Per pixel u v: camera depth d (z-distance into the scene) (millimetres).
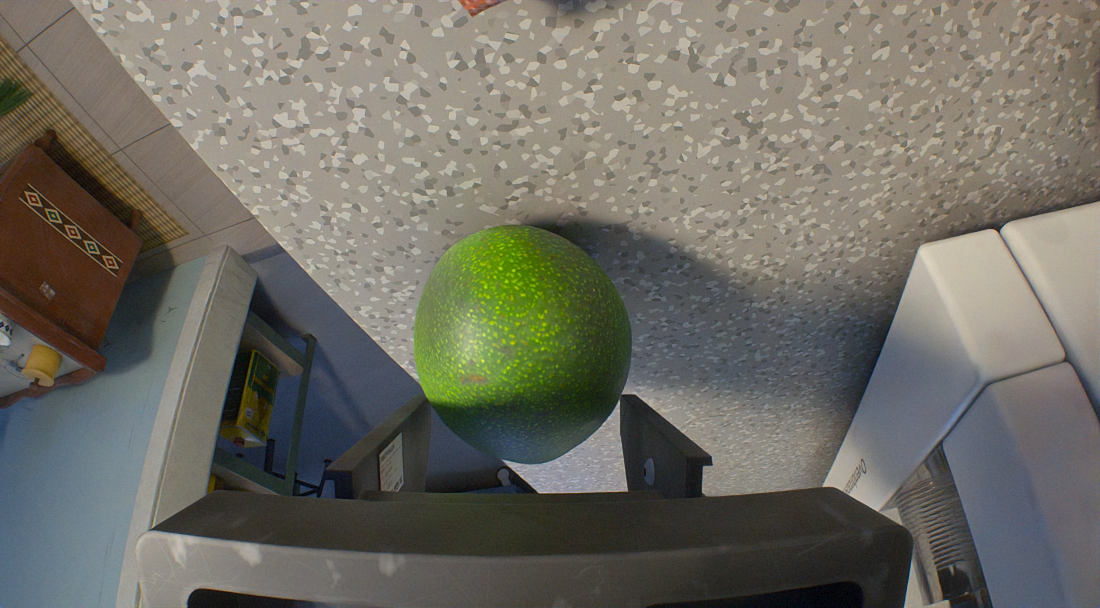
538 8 109
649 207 158
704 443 309
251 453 2606
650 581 63
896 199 161
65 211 1028
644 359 227
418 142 134
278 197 143
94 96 994
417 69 118
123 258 1176
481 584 61
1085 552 97
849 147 143
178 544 59
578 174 147
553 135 136
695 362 232
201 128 122
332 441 2509
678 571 63
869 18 112
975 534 140
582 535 68
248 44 107
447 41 113
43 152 982
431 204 151
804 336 223
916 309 166
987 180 155
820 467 375
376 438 108
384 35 110
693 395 257
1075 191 160
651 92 128
